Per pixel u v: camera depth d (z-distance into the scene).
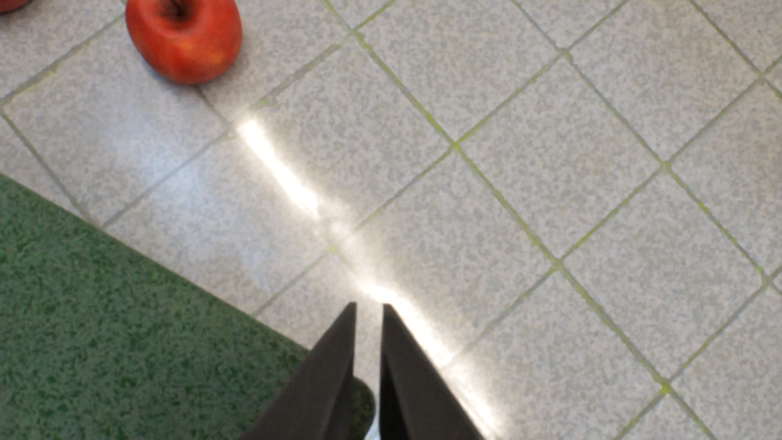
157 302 0.115
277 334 0.114
